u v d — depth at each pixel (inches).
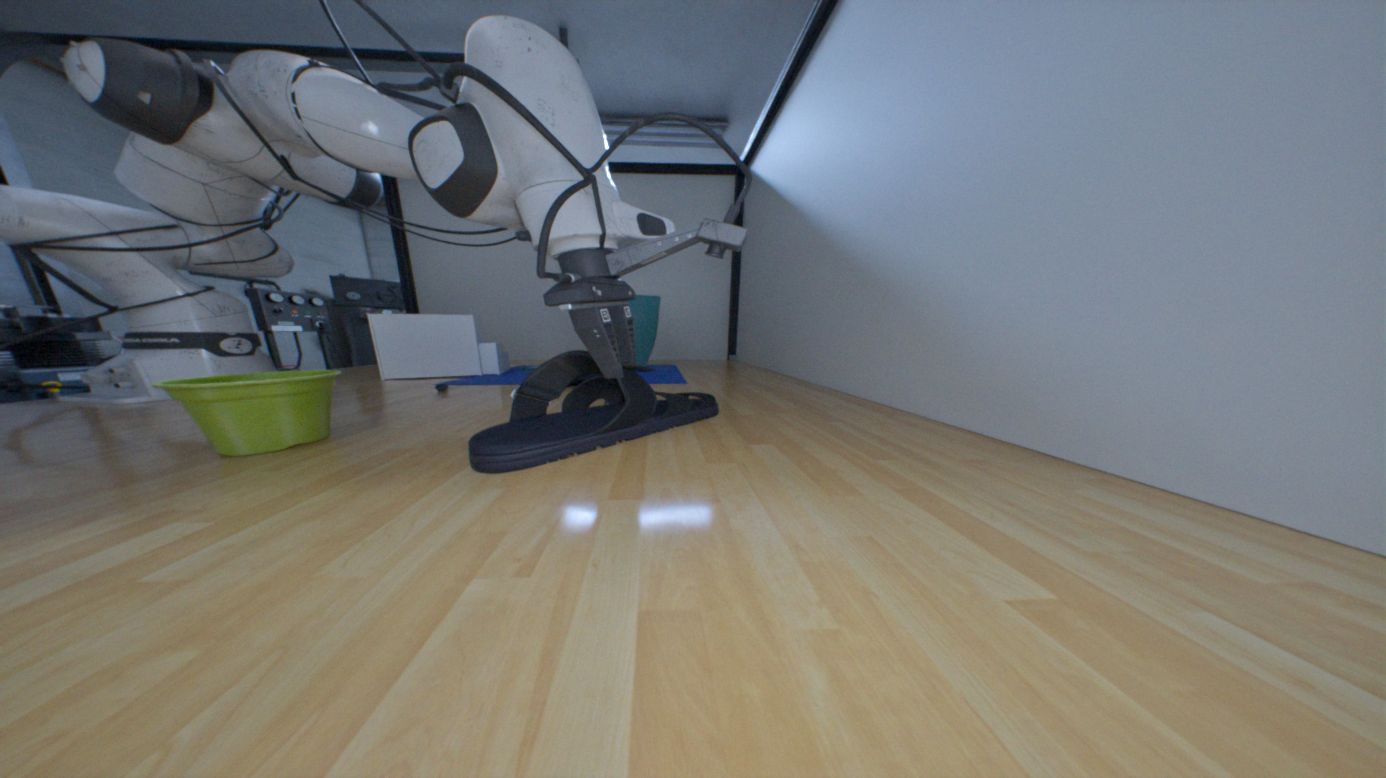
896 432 11.36
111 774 2.51
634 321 30.73
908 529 5.68
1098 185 8.12
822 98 21.40
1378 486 5.00
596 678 3.21
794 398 17.51
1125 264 7.67
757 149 34.96
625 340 11.95
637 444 10.12
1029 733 2.77
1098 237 8.13
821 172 21.60
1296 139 5.62
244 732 2.78
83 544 5.28
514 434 9.41
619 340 12.02
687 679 3.20
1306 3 5.52
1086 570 4.69
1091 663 3.36
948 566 4.77
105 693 3.08
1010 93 10.11
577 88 7.68
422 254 41.41
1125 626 3.79
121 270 15.74
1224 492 6.35
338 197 14.87
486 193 9.01
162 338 16.98
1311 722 2.85
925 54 13.27
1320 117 5.41
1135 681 3.18
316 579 4.52
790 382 23.48
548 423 10.58
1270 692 3.09
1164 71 7.06
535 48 7.01
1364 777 2.49
